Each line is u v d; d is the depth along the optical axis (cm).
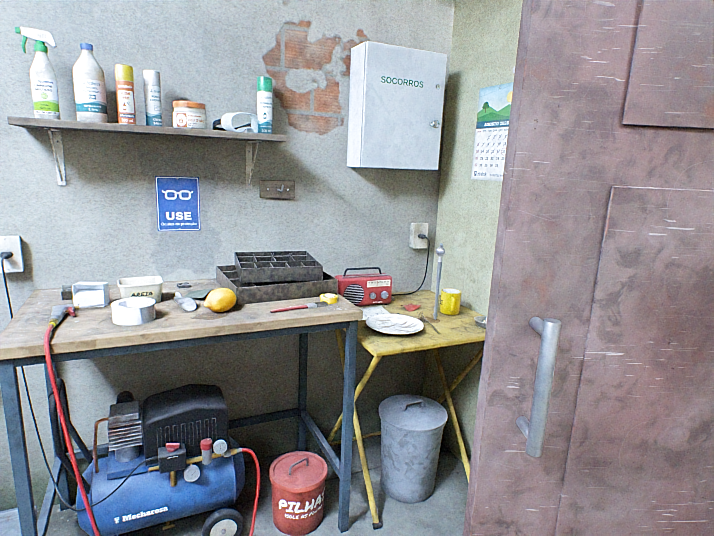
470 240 197.6
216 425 154.0
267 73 172.9
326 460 208.2
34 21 141.4
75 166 154.0
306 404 211.6
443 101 206.8
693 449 72.9
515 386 69.5
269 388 201.9
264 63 171.7
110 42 150.6
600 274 65.7
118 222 163.0
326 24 178.0
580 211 63.9
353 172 196.2
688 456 73.2
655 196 63.5
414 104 184.5
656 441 72.3
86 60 140.2
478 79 187.5
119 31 150.9
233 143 173.3
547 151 61.9
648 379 69.8
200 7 159.1
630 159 62.6
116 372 173.8
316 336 206.0
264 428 205.2
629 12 58.4
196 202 172.2
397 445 178.5
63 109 149.2
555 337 61.4
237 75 168.7
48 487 151.9
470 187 195.7
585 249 65.2
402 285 219.3
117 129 139.7
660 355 69.0
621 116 61.3
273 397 203.7
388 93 178.8
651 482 74.0
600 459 72.5
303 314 143.1
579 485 73.4
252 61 169.8
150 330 124.6
